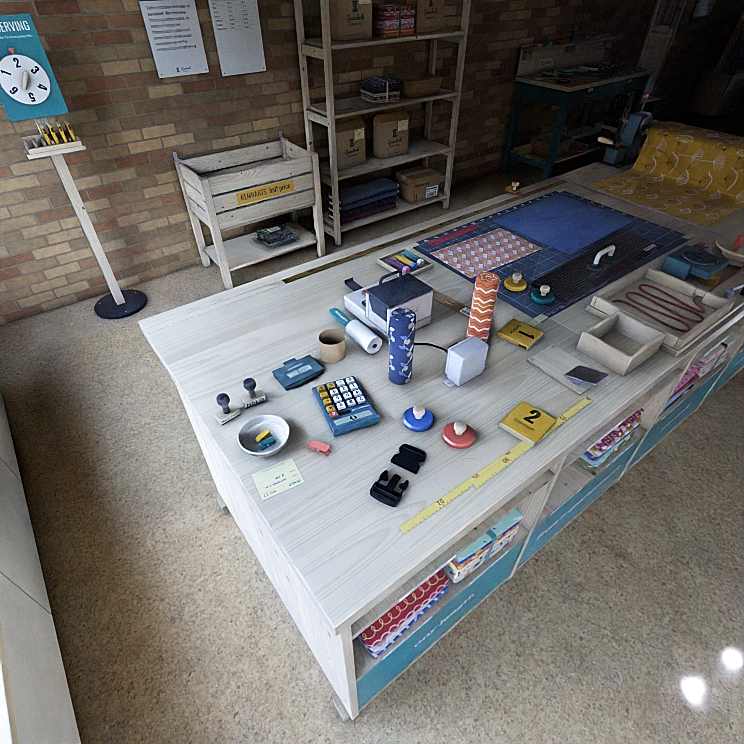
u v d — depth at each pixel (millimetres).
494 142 4639
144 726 1395
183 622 1611
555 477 1247
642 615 1627
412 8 3037
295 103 3240
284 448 1014
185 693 1457
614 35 4856
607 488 1902
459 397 1130
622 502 1961
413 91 3389
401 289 1265
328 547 846
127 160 2816
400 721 1404
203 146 3031
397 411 1096
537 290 1450
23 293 2864
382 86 3246
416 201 3999
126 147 2776
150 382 2508
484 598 1577
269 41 2932
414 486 942
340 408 1074
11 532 1563
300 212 3734
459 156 4455
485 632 1587
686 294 1427
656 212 1929
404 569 816
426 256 1651
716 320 1325
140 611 1638
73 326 2882
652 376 1187
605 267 1579
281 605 1653
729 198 2024
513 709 1426
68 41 2375
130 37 2514
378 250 1684
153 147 2862
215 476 1735
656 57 5476
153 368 2592
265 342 1289
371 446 1018
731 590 1691
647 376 1185
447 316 1380
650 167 2245
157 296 3132
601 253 1544
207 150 3059
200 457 2136
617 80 4291
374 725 1397
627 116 5216
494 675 1493
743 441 2204
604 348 1193
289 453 1004
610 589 1694
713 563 1765
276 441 1024
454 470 971
